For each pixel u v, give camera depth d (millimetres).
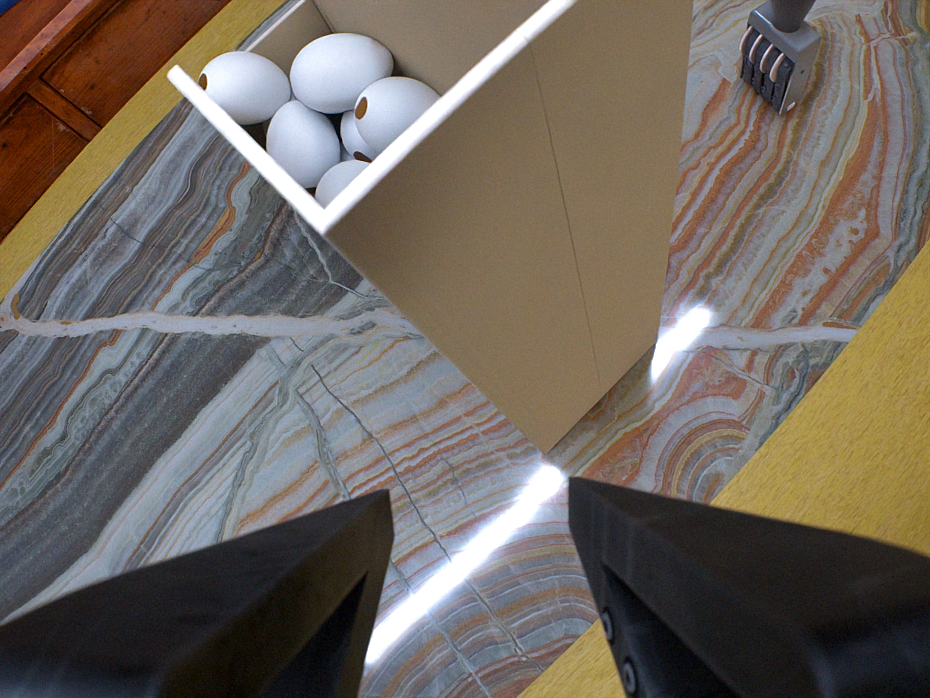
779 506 371
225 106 360
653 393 404
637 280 277
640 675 81
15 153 655
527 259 181
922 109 409
